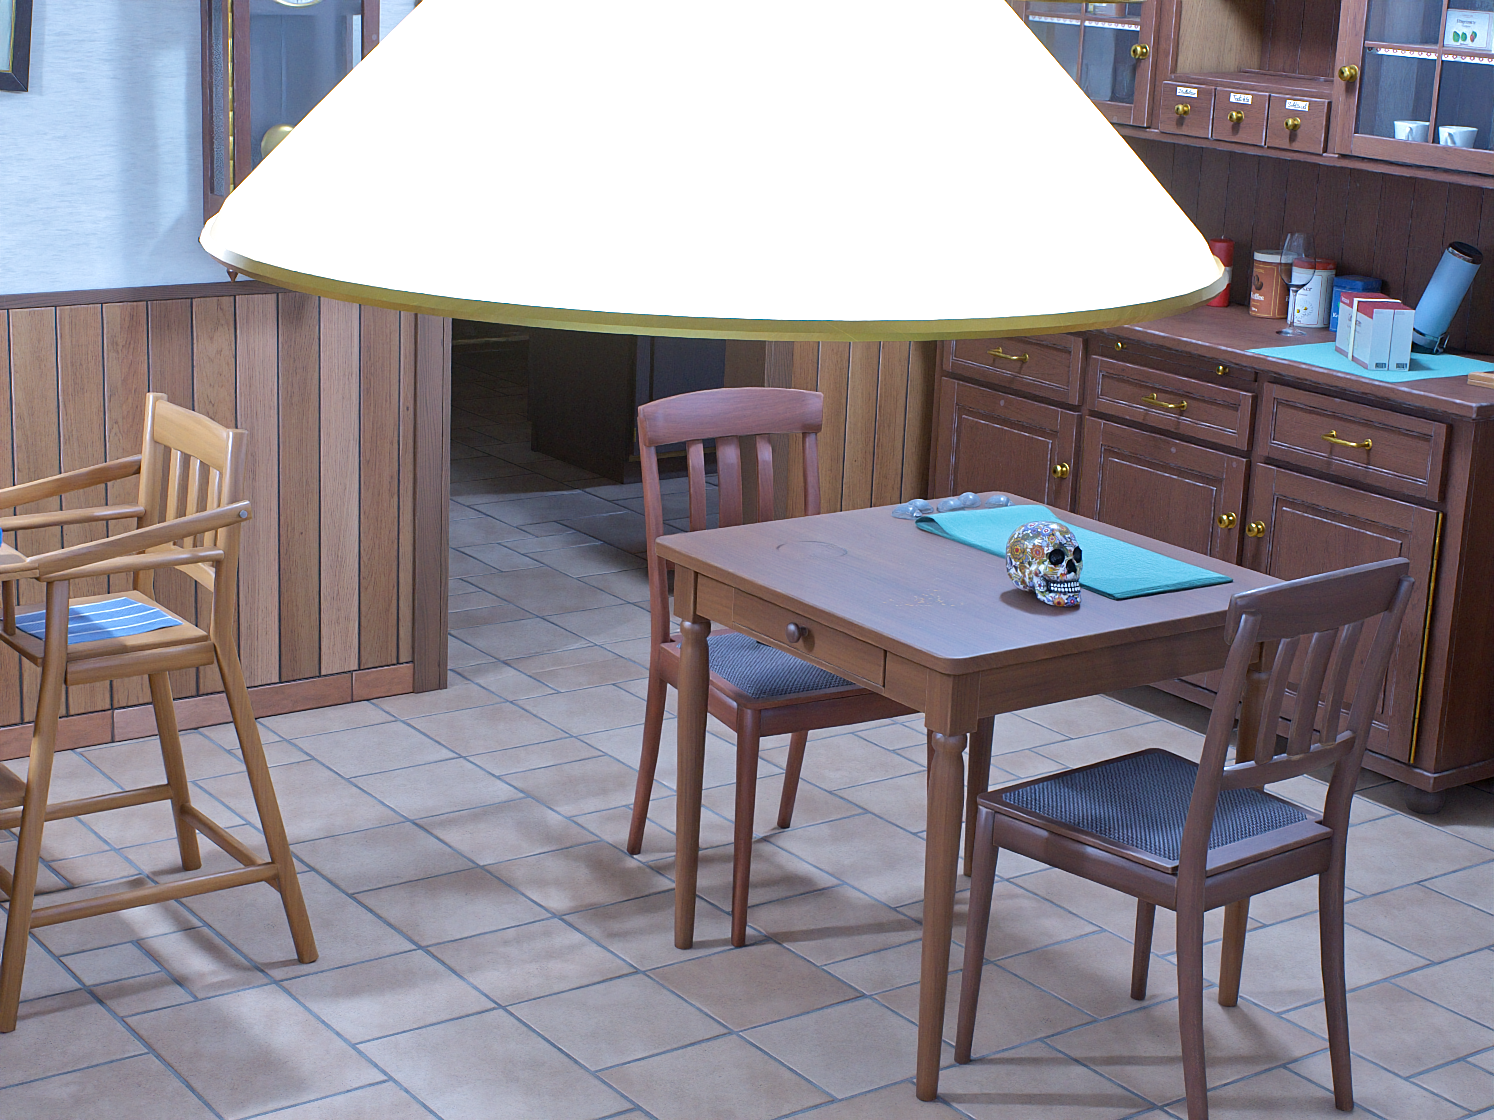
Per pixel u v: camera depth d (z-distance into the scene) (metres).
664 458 7.985
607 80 0.862
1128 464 5.805
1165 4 5.771
